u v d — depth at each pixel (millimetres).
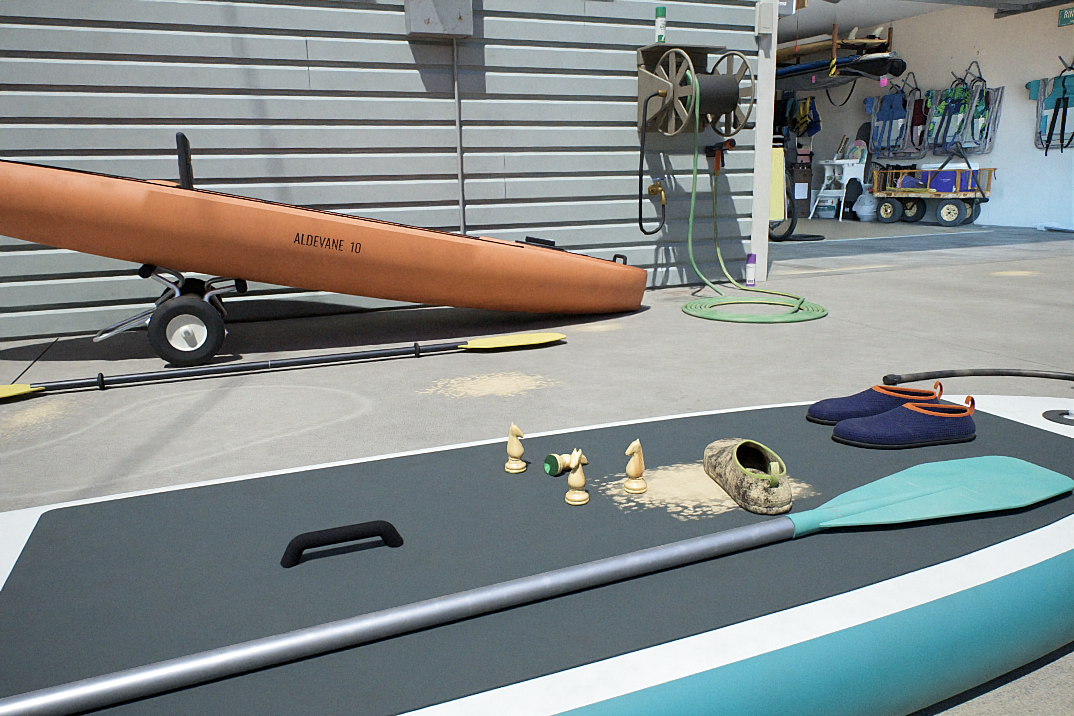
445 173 3856
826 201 10687
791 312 3511
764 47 4355
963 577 953
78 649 831
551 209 4100
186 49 3340
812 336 3084
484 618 874
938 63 9288
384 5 3614
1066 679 993
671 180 4328
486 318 3625
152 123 3361
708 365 2653
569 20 3950
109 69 3252
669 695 767
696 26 4217
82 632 863
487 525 1108
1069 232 7626
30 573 997
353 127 3659
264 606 908
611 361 2738
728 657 809
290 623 872
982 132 8672
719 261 4568
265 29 3452
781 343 2970
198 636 851
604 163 4159
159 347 2721
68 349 3126
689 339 3075
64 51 3182
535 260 3175
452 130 3828
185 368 2763
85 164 3288
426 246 2946
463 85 3803
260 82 3471
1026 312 3500
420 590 936
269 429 2062
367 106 3659
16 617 895
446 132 3819
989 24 8639
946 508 1089
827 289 4299
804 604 897
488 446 1433
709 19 4219
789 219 10563
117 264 3405
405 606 848
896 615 886
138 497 1232
